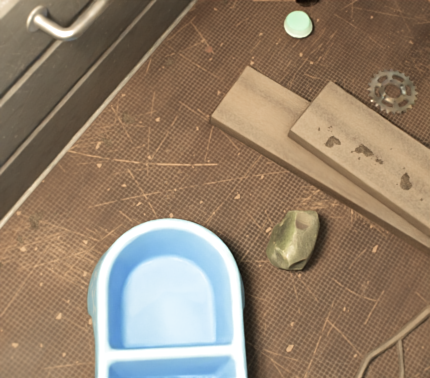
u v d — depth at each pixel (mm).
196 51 971
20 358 803
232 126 914
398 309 879
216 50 976
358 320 868
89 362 811
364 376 845
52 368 803
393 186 888
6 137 733
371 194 899
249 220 895
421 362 860
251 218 897
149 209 884
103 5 651
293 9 1016
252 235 889
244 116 921
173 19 975
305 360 843
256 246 884
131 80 943
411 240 899
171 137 922
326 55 996
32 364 802
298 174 917
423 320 870
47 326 819
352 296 878
